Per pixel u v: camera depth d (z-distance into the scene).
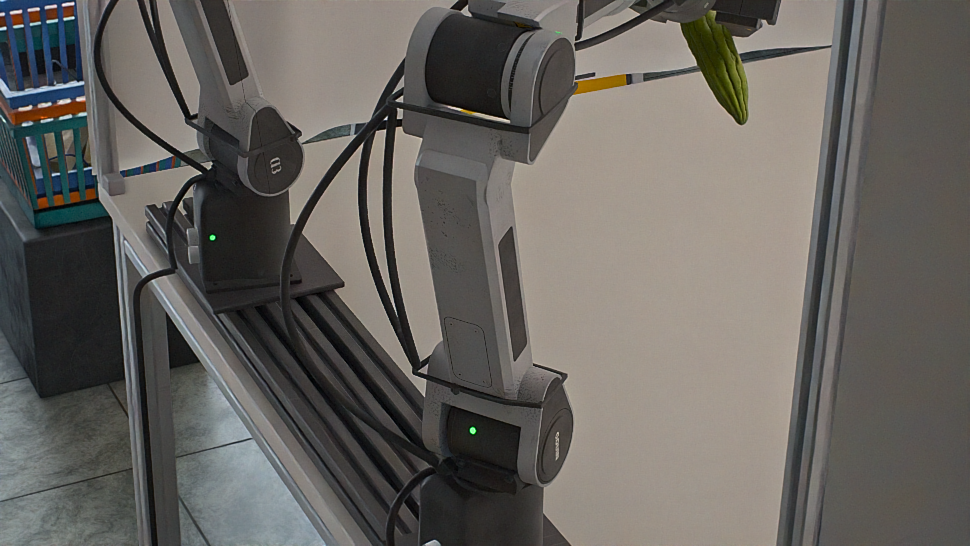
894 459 0.906
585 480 1.629
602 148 2.189
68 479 3.099
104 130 2.048
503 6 1.244
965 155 0.835
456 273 1.286
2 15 3.385
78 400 3.298
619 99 2.307
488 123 1.222
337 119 2.222
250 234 1.810
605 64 2.356
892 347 0.871
